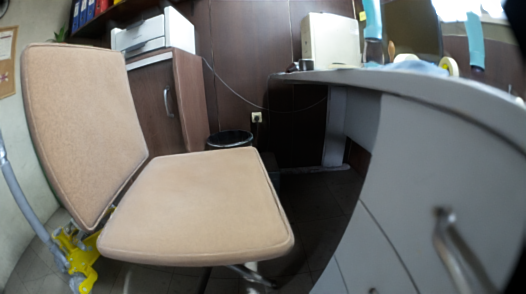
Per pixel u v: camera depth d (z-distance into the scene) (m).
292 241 0.270
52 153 0.159
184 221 0.299
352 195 0.978
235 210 0.335
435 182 0.089
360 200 0.228
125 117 0.446
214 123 1.207
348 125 1.047
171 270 0.585
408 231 0.117
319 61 0.771
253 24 0.910
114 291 0.408
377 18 0.237
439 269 0.057
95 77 0.291
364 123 0.857
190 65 0.790
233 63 1.028
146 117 0.749
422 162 0.108
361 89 0.832
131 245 0.239
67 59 0.176
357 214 0.231
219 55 1.001
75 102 0.224
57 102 0.168
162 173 0.478
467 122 0.050
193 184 0.447
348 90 0.981
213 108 1.159
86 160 0.254
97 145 0.302
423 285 0.068
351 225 0.246
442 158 0.082
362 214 0.217
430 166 0.097
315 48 0.740
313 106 1.161
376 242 0.171
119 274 0.499
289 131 1.243
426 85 0.079
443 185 0.079
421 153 0.109
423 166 0.106
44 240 0.252
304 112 1.181
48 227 0.571
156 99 0.714
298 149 1.307
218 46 0.973
